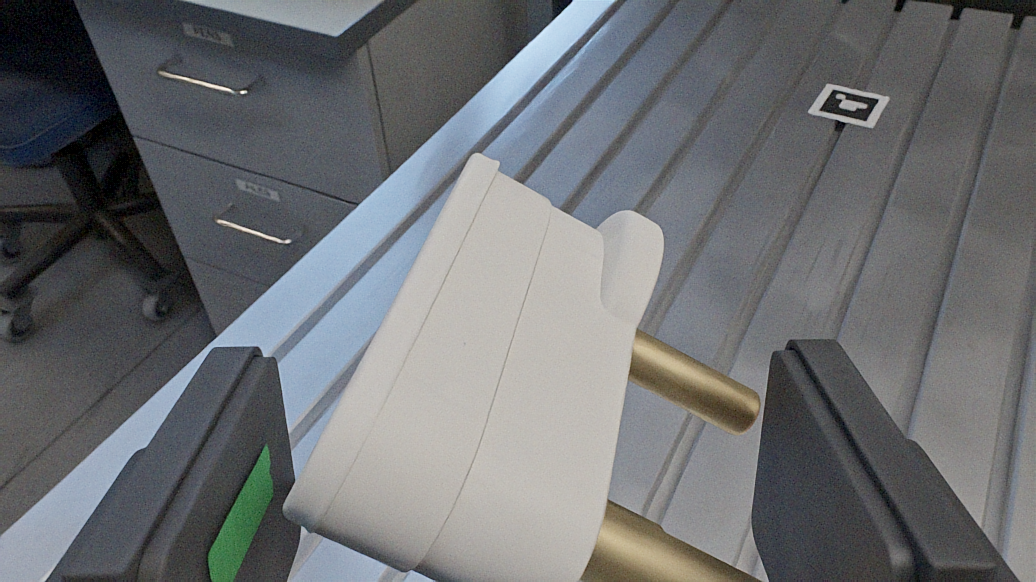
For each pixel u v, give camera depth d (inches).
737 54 28.01
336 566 15.26
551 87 27.05
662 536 3.72
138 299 66.14
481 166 4.23
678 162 24.60
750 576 3.84
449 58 42.08
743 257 20.79
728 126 24.98
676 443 16.95
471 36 43.46
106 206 65.73
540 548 3.24
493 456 3.26
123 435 17.62
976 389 17.59
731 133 24.71
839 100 25.68
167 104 43.83
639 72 27.48
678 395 4.61
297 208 44.35
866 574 3.11
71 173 62.60
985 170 22.88
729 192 23.47
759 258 20.74
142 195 66.99
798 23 29.33
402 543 3.19
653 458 16.63
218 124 42.91
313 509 3.16
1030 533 15.27
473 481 3.20
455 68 42.89
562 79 27.38
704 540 15.33
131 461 3.83
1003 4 49.43
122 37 42.05
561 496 3.30
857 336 18.76
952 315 19.11
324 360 18.88
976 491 15.89
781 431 4.07
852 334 18.81
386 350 3.30
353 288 20.56
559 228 4.24
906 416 17.74
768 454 4.29
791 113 25.32
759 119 25.17
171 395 18.34
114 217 65.09
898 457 3.28
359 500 3.12
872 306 19.41
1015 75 26.21
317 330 19.57
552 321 3.82
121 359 61.60
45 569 15.53
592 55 28.43
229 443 3.54
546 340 3.74
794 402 3.87
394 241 22.37
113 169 70.26
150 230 72.33
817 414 3.62
